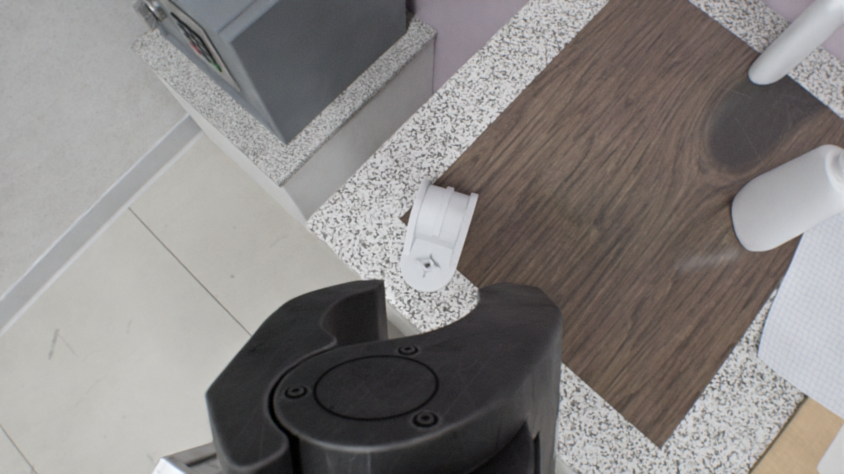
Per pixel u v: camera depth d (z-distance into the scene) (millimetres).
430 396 104
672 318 394
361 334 177
